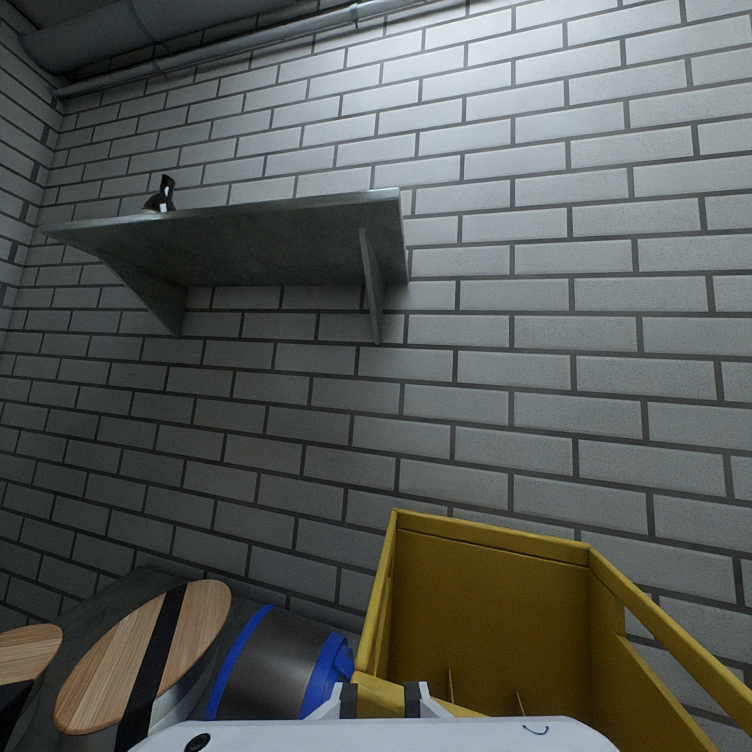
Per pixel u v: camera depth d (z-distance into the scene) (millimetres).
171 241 396
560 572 278
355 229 329
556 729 81
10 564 606
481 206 474
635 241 410
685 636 175
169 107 713
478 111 503
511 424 412
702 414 361
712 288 379
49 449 631
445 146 508
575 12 487
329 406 485
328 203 288
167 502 534
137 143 722
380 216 300
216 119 665
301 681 262
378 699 127
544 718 86
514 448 407
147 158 703
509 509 396
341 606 430
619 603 233
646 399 377
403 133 534
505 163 476
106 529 559
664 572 346
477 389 431
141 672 272
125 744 239
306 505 468
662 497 358
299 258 418
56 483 610
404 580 310
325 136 578
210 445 531
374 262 386
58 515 595
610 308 404
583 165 444
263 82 646
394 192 271
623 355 392
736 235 381
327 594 438
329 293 519
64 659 342
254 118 635
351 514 448
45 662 274
